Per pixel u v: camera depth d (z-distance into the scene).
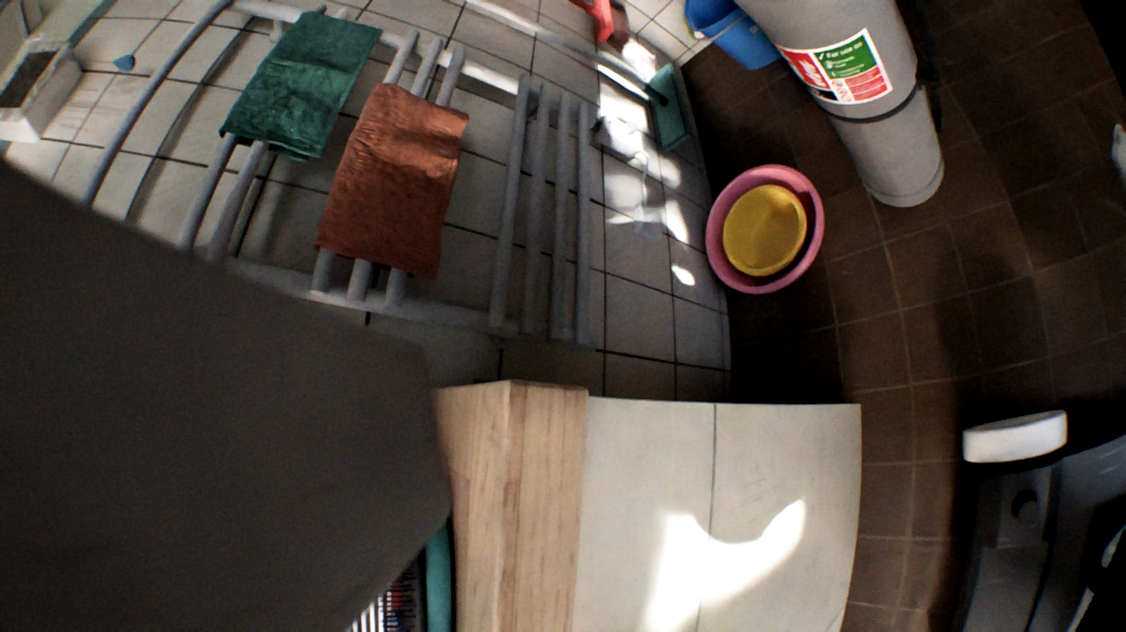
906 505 0.411
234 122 0.318
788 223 0.778
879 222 0.568
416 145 0.429
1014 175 0.276
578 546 0.136
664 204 0.873
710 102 1.065
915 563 0.348
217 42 0.385
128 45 0.278
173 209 0.338
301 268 0.430
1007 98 0.251
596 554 0.172
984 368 0.337
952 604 0.240
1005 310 0.308
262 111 0.338
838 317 0.640
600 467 0.186
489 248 0.587
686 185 0.957
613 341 0.678
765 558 0.256
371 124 0.414
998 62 0.244
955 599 0.240
